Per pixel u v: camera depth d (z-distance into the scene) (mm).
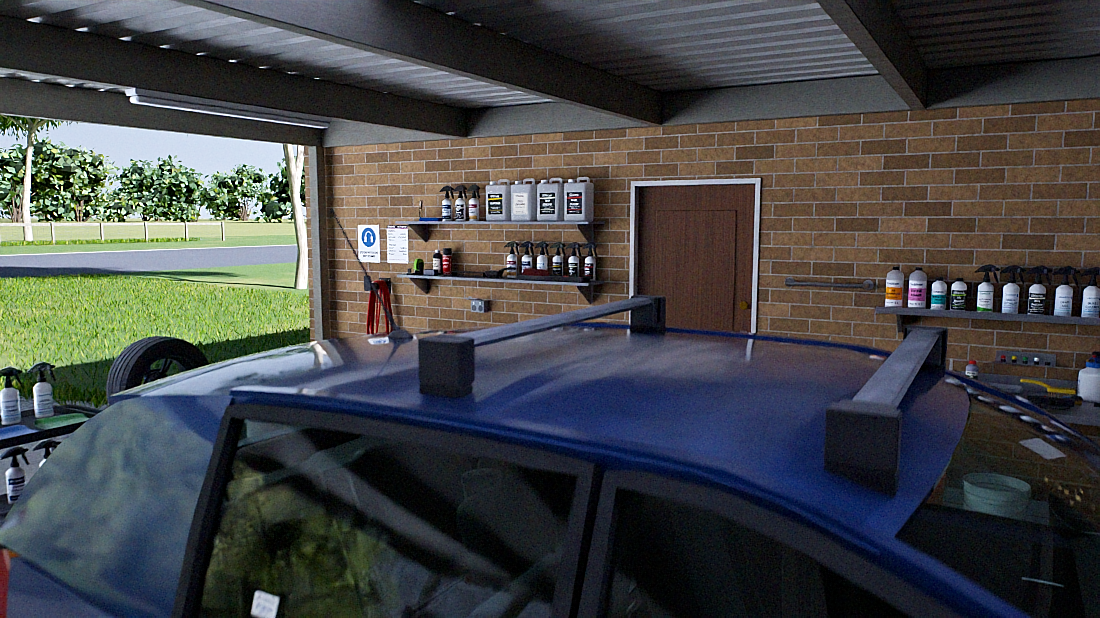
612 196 5257
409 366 1757
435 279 6074
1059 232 4026
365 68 4155
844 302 4585
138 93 3554
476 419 1339
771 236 4758
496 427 1315
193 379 1896
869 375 1694
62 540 1793
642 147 5115
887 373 1419
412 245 6154
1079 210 3975
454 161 5873
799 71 4283
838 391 1525
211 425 1639
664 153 5044
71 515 1799
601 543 1152
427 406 1428
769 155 4715
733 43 3567
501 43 3374
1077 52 3812
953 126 4216
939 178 4275
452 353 1487
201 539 1552
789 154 4657
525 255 5560
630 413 1373
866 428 1127
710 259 5006
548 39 3539
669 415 1358
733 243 4921
